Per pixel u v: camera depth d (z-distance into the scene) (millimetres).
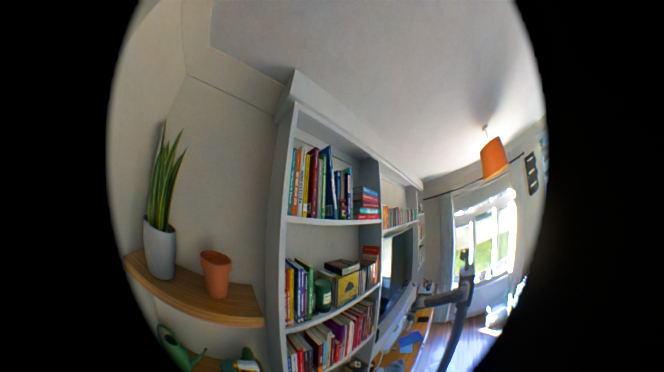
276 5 313
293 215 428
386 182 1364
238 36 374
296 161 487
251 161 530
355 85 609
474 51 248
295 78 529
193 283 175
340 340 375
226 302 208
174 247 156
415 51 403
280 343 229
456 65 362
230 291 271
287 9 331
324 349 313
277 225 396
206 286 194
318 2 319
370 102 692
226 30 334
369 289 575
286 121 560
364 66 517
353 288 510
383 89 606
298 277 374
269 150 602
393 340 622
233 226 410
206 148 393
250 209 479
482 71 285
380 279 647
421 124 784
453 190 1577
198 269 246
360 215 664
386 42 409
